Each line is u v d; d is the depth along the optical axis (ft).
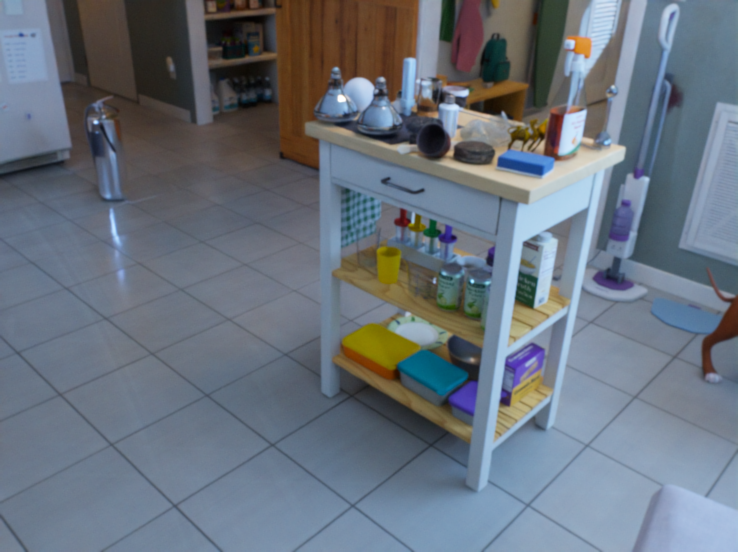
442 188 5.225
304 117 13.545
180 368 7.703
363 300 9.168
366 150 5.575
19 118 12.612
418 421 6.993
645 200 9.401
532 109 16.906
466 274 6.369
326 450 6.581
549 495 6.137
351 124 5.946
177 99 16.790
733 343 8.453
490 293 5.248
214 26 17.742
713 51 8.205
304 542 5.618
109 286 9.336
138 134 15.695
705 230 9.083
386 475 6.306
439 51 13.602
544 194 4.789
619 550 5.617
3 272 9.621
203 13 15.599
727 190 8.577
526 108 16.648
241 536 5.648
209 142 15.288
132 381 7.470
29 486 6.080
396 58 11.389
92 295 9.108
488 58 14.172
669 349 8.295
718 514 3.912
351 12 11.792
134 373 7.600
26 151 12.908
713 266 9.055
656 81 8.385
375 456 6.524
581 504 6.052
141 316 8.668
